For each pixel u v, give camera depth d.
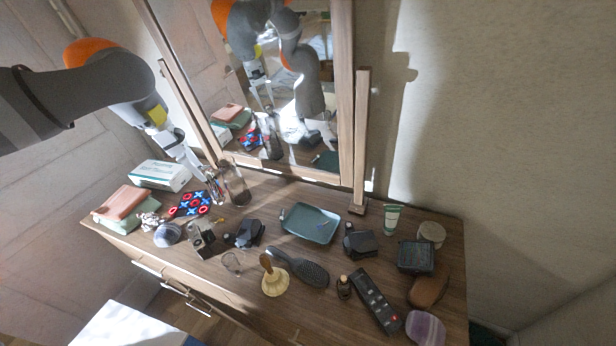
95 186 1.142
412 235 0.765
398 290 0.644
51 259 1.025
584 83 0.471
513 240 0.796
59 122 0.438
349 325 0.593
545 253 0.779
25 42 0.864
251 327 1.075
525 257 0.823
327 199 0.914
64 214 1.046
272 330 0.892
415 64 0.566
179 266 0.756
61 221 1.036
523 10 0.438
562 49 0.452
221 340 1.328
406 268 0.641
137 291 1.420
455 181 0.734
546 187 0.636
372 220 0.822
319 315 0.615
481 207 0.759
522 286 0.925
